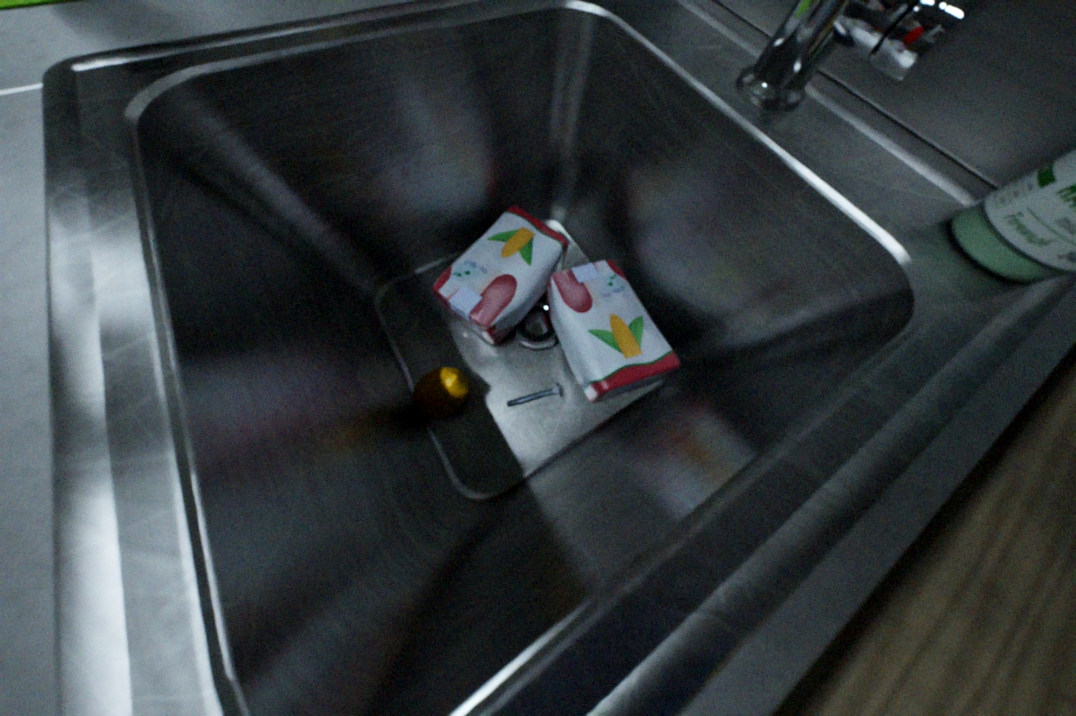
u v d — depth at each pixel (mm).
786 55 170
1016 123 163
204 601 79
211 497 92
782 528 96
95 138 138
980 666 104
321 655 95
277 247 217
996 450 142
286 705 79
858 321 163
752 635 84
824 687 100
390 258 351
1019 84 157
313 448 144
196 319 121
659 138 238
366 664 99
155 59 163
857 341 151
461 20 207
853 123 190
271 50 175
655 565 89
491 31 220
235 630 81
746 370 216
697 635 83
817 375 141
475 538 202
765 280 217
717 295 260
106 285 110
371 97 215
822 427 110
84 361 99
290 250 235
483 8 213
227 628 79
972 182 180
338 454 159
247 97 183
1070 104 149
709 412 178
